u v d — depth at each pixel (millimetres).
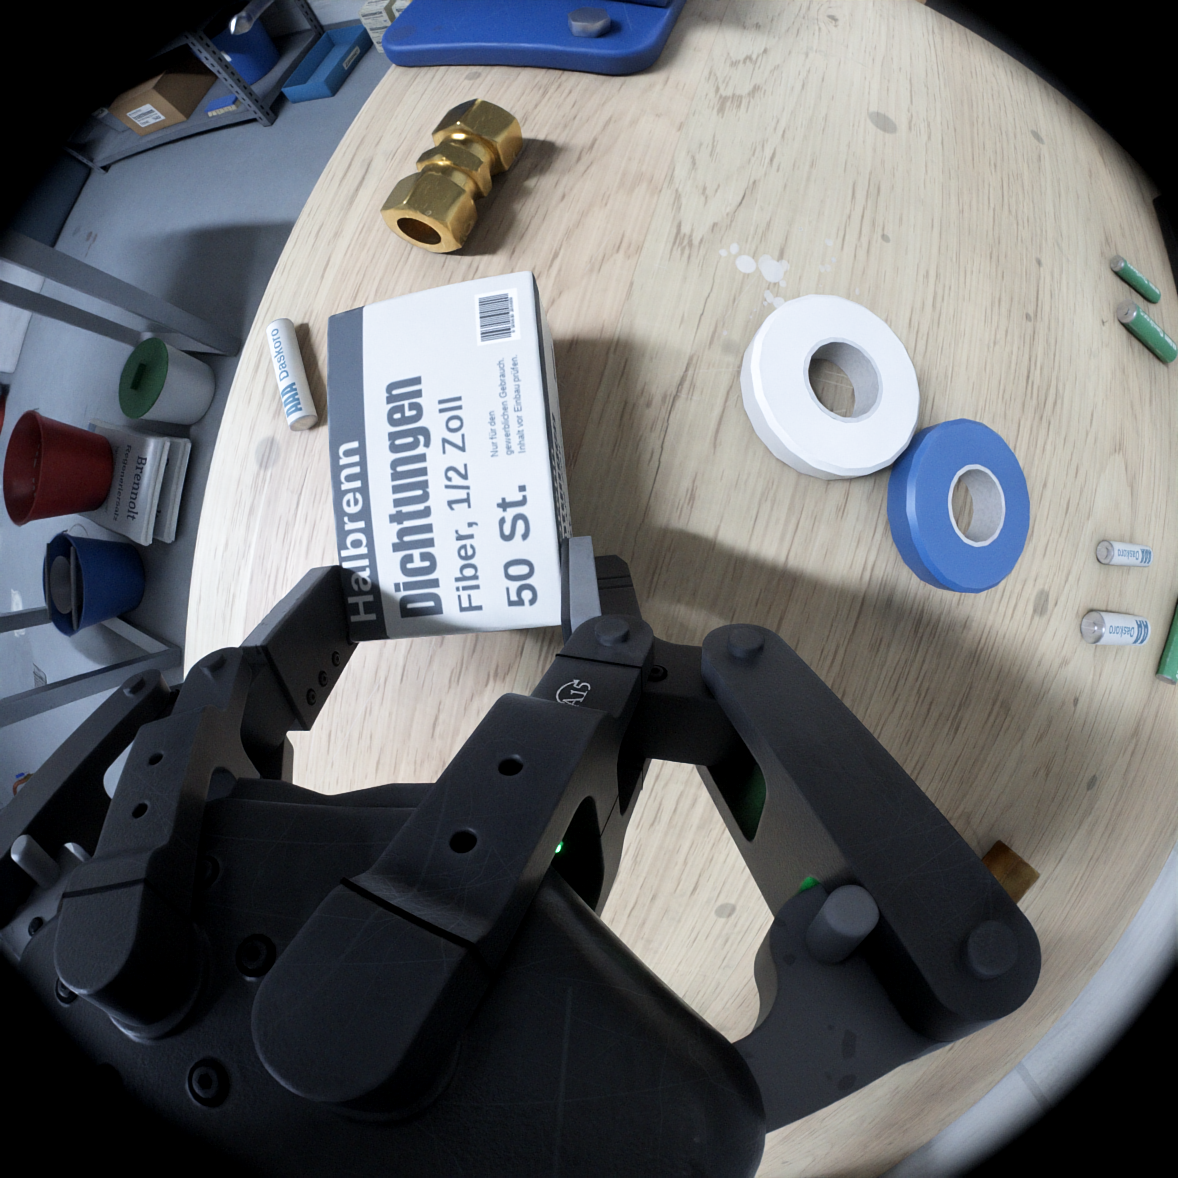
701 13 122
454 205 117
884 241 135
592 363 145
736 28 123
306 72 863
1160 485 138
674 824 160
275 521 153
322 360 146
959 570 132
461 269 142
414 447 104
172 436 1046
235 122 918
